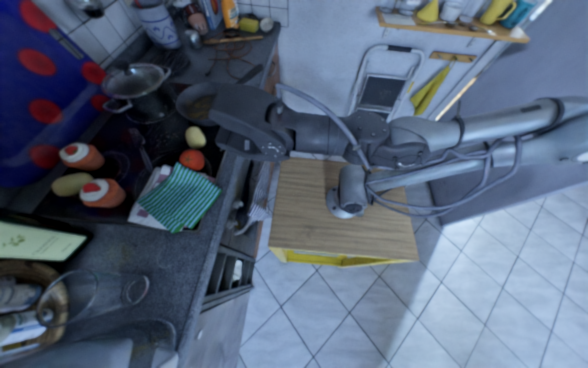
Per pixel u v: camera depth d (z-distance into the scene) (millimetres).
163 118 643
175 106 667
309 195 564
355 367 997
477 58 1132
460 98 1337
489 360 1046
